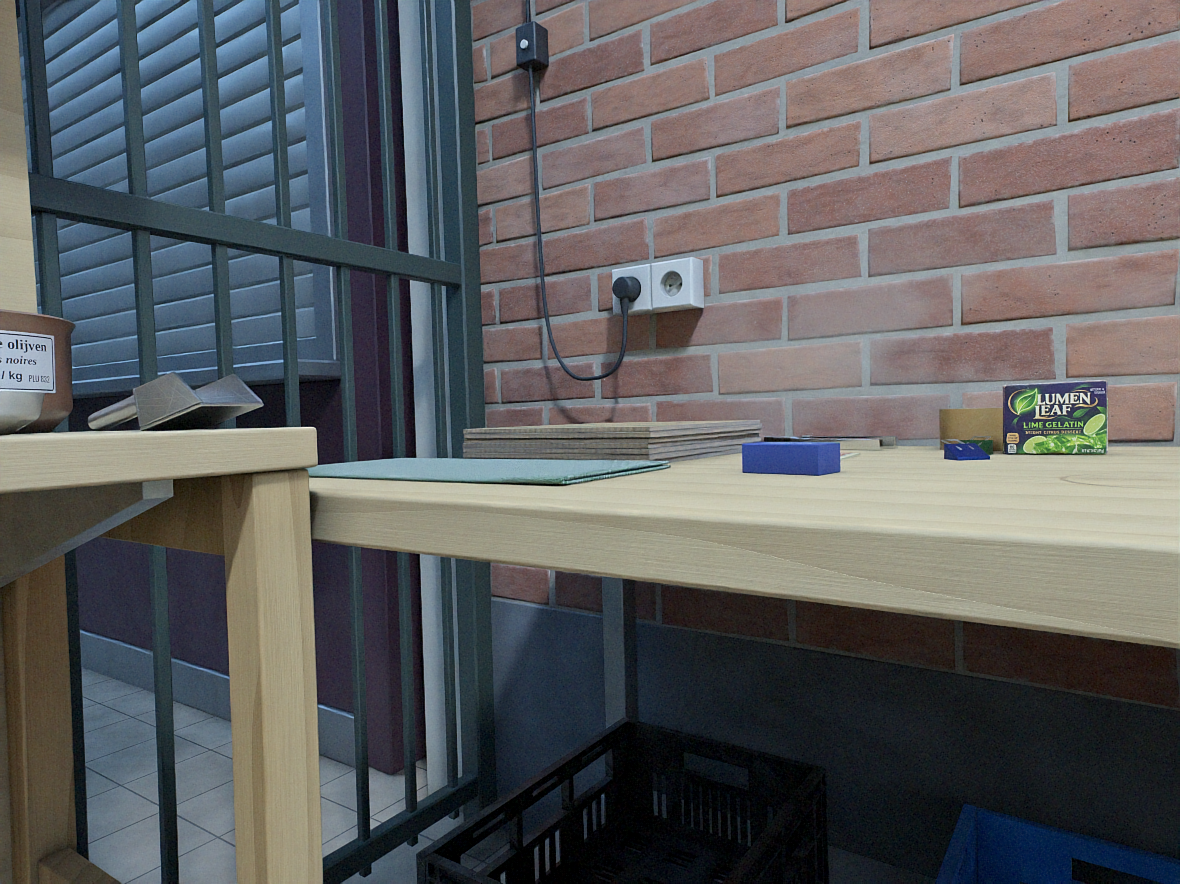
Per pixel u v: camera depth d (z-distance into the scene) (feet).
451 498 1.644
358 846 3.979
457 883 2.468
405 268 4.221
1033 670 3.076
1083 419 2.424
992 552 1.033
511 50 4.462
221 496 1.840
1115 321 2.872
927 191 3.220
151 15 6.925
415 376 5.091
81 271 8.056
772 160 3.593
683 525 1.303
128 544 7.695
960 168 3.141
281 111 3.626
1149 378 2.826
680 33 3.838
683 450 2.681
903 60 3.246
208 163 3.365
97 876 2.476
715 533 1.269
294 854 1.799
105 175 7.576
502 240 4.577
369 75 5.417
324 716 5.902
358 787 4.022
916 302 3.258
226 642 6.728
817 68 3.463
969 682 3.208
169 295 7.012
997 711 3.153
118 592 7.867
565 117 4.265
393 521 1.734
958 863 2.421
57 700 2.627
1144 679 2.873
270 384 6.186
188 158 6.705
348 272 3.935
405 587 4.248
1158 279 2.792
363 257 3.986
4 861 2.634
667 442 2.582
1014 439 2.531
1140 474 1.768
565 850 3.162
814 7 3.450
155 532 2.034
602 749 3.391
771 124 3.586
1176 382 2.779
